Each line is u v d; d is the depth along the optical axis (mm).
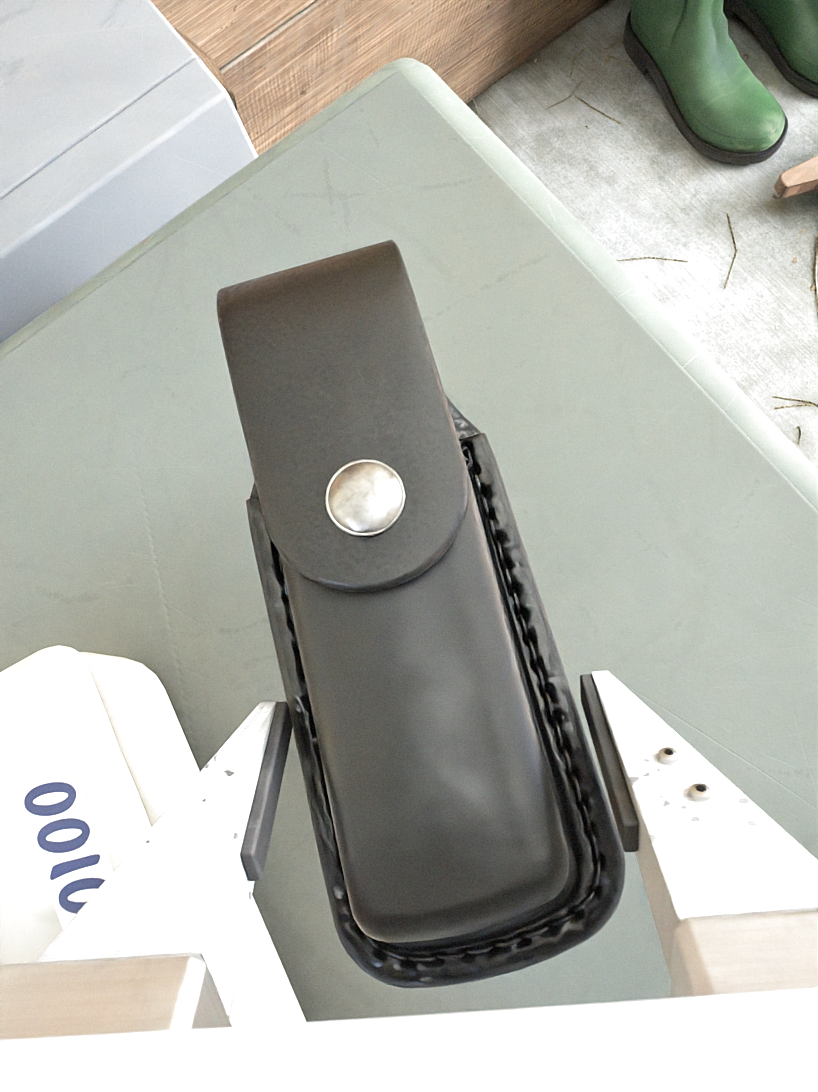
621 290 207
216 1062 62
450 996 172
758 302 980
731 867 91
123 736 164
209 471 209
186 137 280
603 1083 57
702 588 184
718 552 185
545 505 194
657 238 1019
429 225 217
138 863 102
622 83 1079
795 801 171
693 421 193
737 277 991
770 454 191
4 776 152
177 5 741
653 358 199
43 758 151
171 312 222
